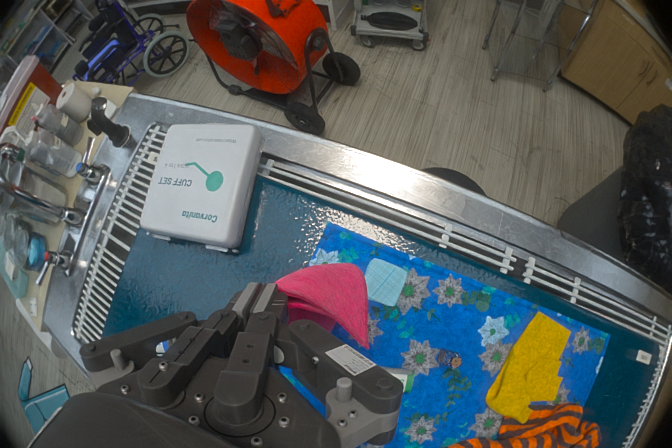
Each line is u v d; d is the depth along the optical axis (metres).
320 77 1.646
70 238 0.547
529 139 1.426
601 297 0.408
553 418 0.305
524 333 0.383
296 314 0.230
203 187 0.446
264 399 0.086
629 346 0.345
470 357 0.395
